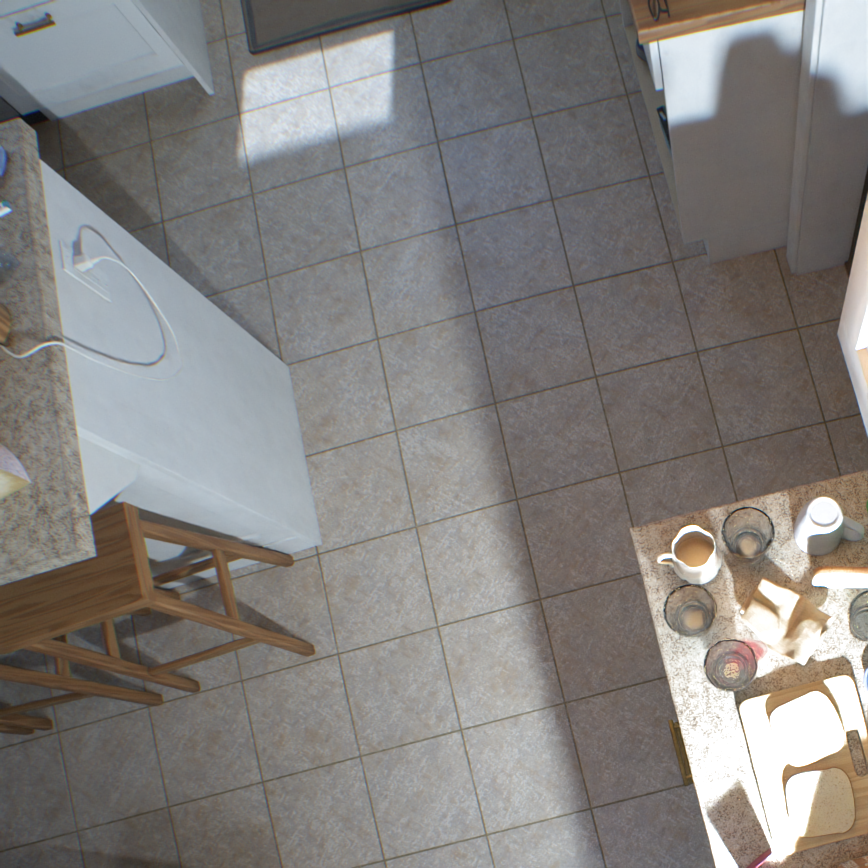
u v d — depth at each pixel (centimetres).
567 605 212.4
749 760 118.9
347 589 212.6
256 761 209.8
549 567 213.0
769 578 120.5
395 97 221.3
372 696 210.9
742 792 118.7
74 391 129.8
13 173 124.5
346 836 208.7
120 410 141.1
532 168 219.9
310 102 221.3
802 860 118.1
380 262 218.2
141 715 210.5
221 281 217.9
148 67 207.4
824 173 177.9
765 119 168.8
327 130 220.7
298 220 219.0
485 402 215.7
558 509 213.9
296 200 219.3
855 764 118.9
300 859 208.3
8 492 120.5
